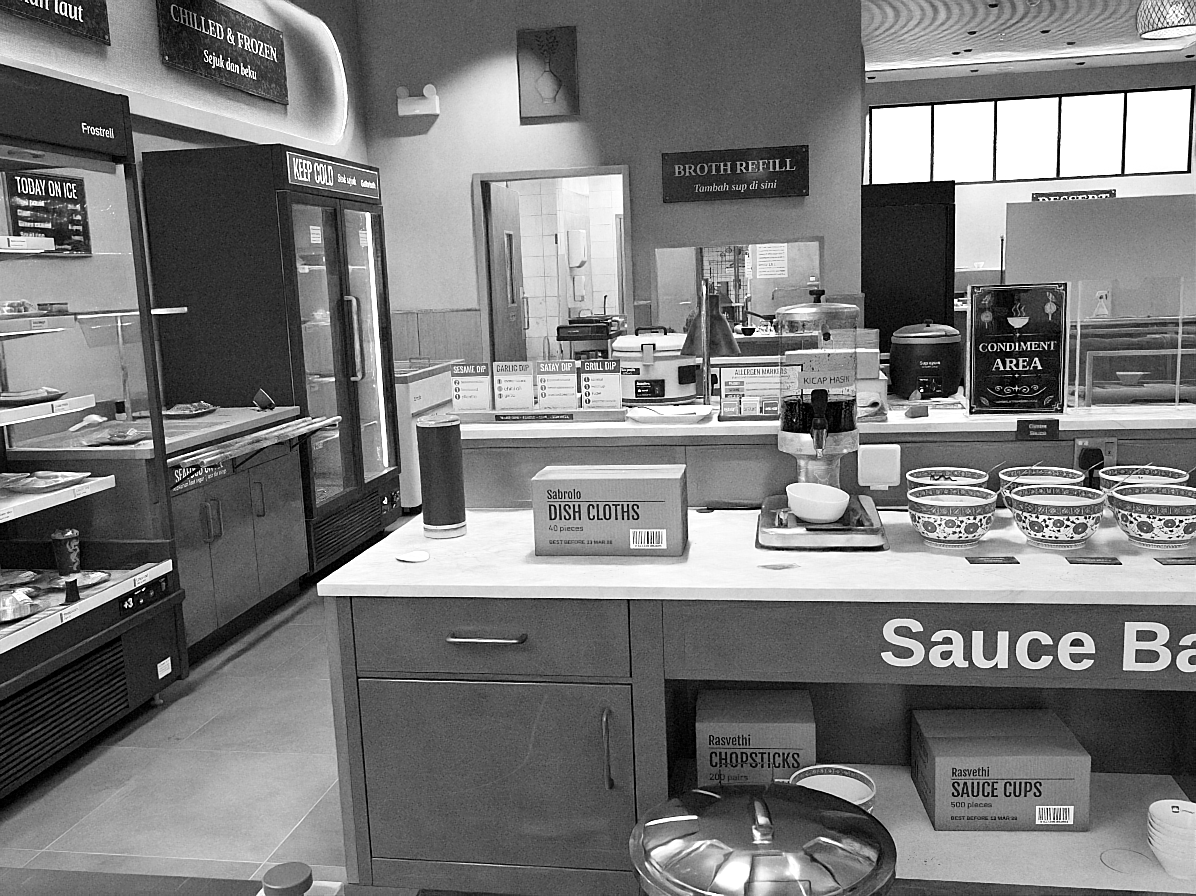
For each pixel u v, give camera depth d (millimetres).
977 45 10969
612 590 1986
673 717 2236
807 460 2336
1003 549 2128
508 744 2084
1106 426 2415
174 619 3688
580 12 7130
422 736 2112
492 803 2111
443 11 7274
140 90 4876
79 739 3217
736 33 6993
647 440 2601
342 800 2163
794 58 6960
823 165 7040
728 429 2555
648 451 2605
